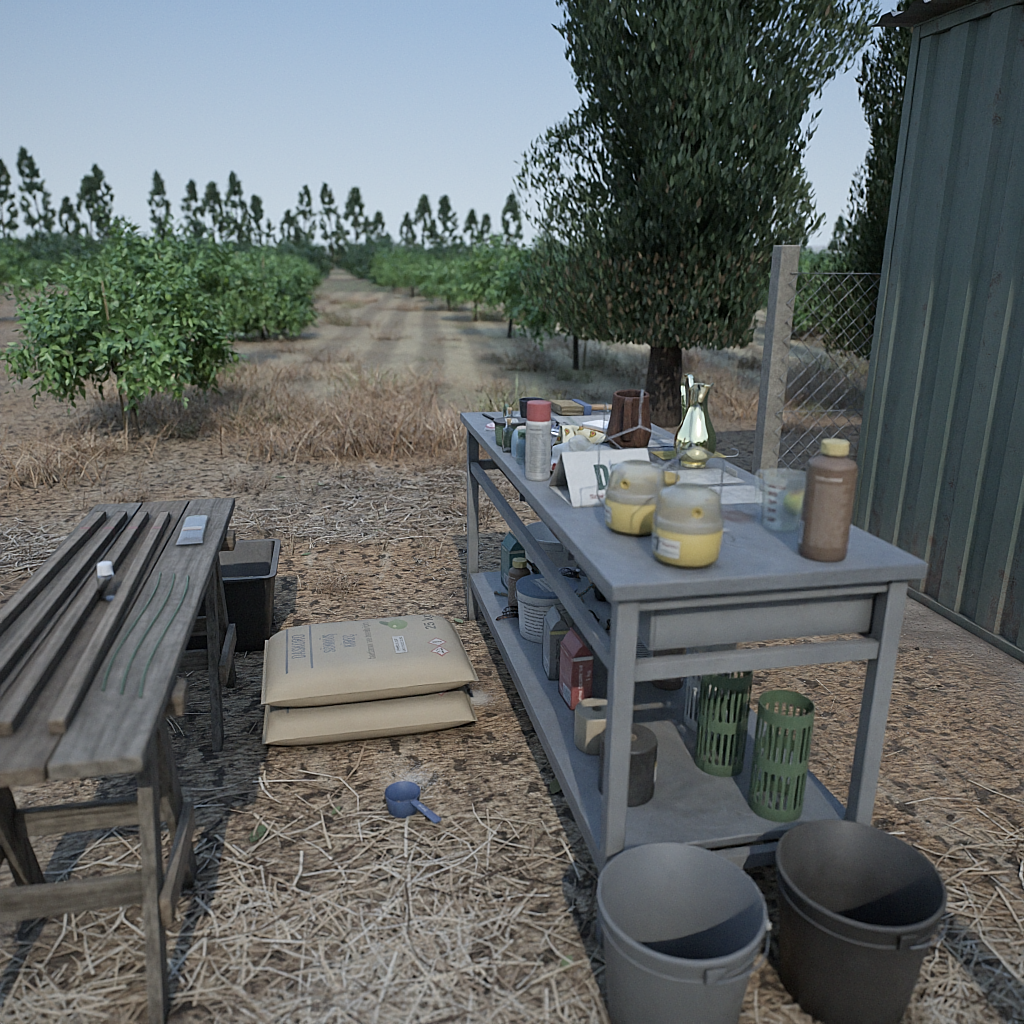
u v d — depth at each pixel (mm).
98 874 1933
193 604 1890
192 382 6684
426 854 2001
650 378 7183
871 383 3791
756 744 1839
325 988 1634
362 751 2421
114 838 2053
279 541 3290
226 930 1776
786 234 6791
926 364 3475
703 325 6266
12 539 4129
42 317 5574
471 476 3157
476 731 2541
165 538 2328
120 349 5554
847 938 1478
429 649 2519
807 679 2880
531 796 2234
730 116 5696
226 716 2599
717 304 6530
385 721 2450
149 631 1752
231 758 2386
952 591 3364
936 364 3420
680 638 1632
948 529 3397
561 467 2064
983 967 1708
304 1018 1571
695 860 1644
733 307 6200
